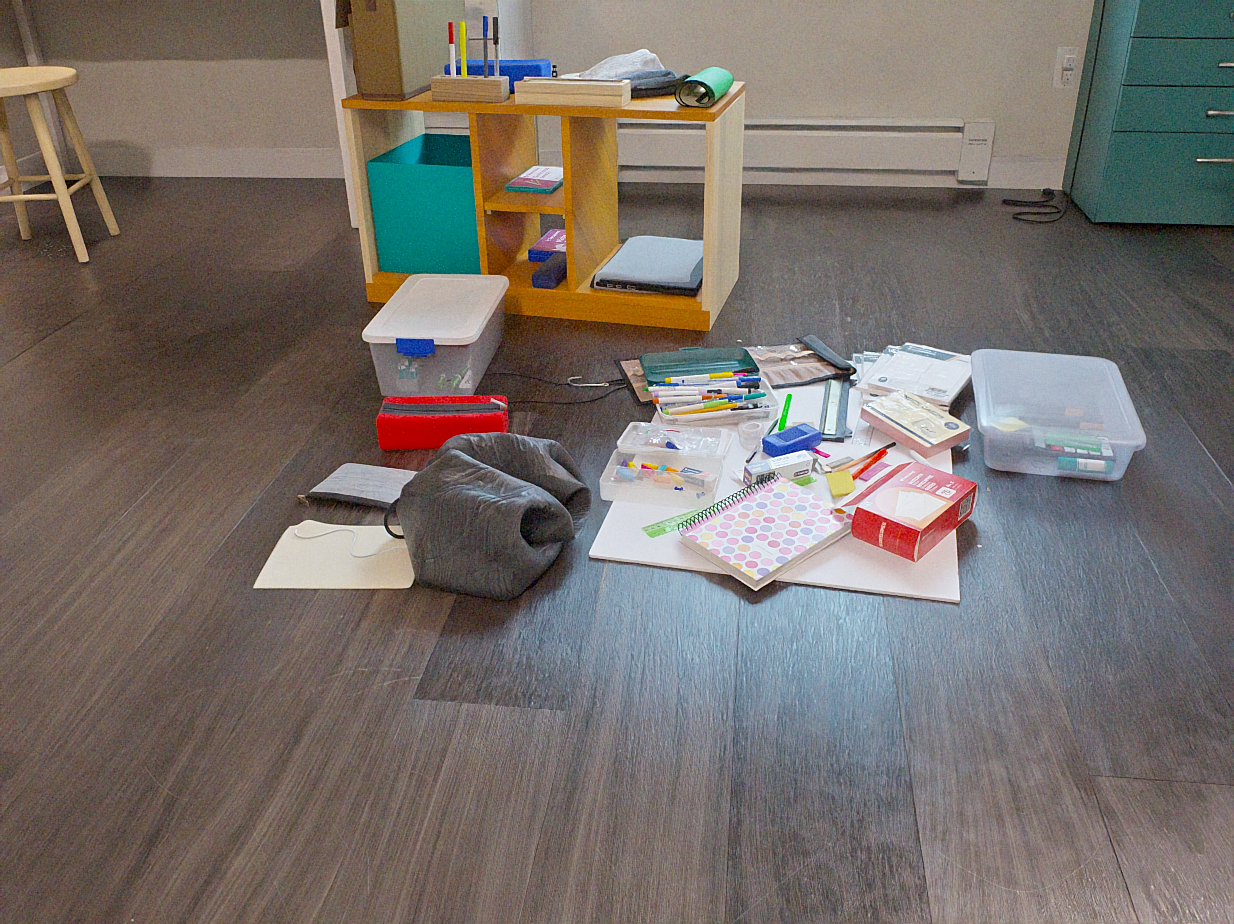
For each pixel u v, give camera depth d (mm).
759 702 1237
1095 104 2882
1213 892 992
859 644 1326
